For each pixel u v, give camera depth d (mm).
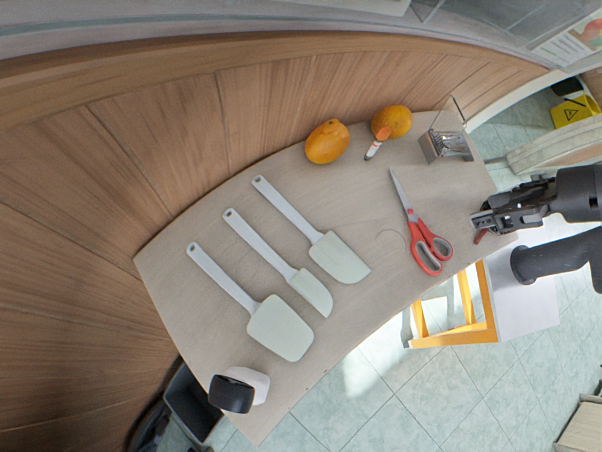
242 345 216
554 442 2241
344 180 240
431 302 1207
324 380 922
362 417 1076
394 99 185
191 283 130
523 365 1791
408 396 1227
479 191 410
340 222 264
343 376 980
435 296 1214
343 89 101
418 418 1291
